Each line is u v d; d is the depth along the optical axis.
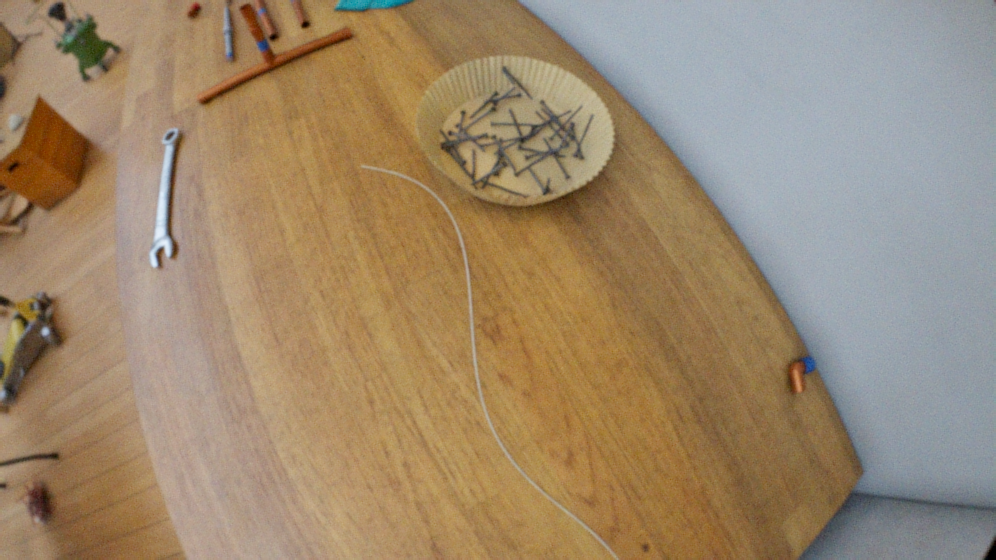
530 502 0.273
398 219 0.361
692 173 0.394
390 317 0.327
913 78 0.133
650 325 0.328
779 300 0.341
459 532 0.263
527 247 0.353
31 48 2.098
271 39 0.473
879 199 0.195
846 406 0.281
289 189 0.373
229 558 0.240
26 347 0.935
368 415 0.297
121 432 0.962
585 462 0.285
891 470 0.229
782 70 0.229
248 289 0.333
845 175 0.217
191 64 0.465
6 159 0.939
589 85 0.435
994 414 0.123
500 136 0.399
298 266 0.342
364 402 0.300
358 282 0.338
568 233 0.359
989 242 0.117
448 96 0.395
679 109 0.364
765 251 0.337
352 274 0.341
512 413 0.300
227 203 0.368
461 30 0.471
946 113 0.122
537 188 0.376
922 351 0.186
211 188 0.375
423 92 0.423
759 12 0.218
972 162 0.116
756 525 0.255
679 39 0.311
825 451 0.276
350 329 0.322
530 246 0.353
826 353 0.295
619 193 0.377
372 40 0.464
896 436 0.221
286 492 0.268
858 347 0.254
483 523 0.266
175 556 0.824
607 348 0.320
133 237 0.352
